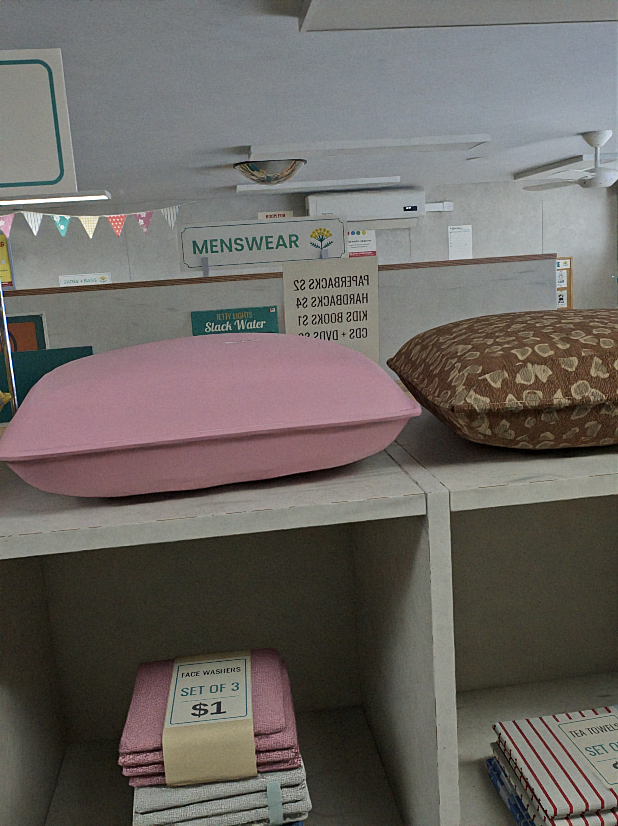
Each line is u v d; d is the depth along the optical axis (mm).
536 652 1059
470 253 6945
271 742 661
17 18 1749
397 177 5812
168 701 704
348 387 616
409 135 3859
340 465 649
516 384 628
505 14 1844
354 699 1037
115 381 601
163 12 1775
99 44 1988
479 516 1013
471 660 1049
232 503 612
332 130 3555
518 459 683
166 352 658
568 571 1044
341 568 1002
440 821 659
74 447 566
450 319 2986
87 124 3026
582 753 783
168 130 3274
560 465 656
